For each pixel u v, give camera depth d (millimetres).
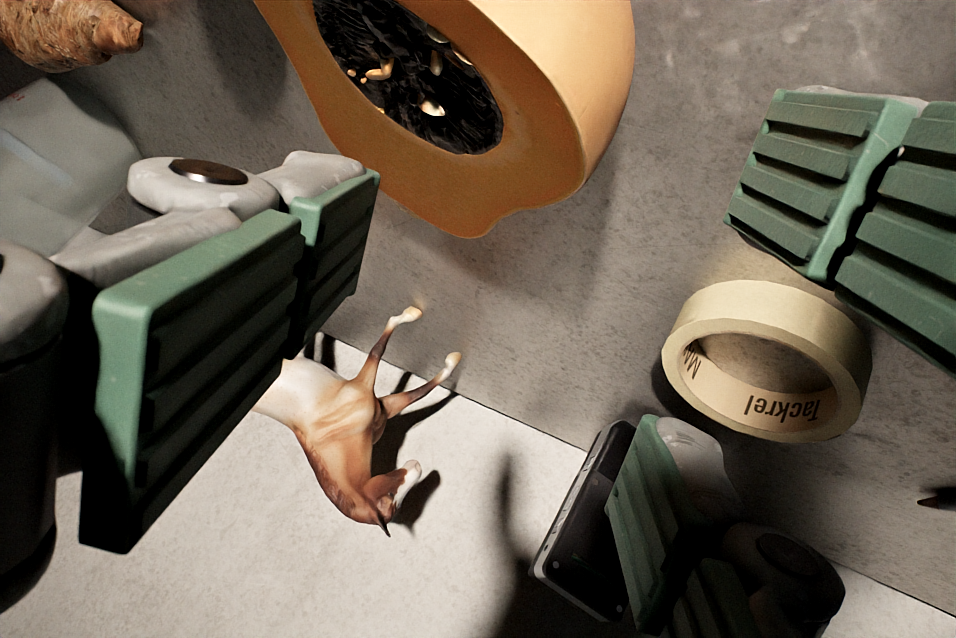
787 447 399
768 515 471
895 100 68
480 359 514
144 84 461
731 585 76
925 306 54
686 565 89
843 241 73
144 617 506
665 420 111
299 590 508
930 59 209
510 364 496
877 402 333
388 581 506
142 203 65
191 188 64
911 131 62
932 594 440
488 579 501
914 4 200
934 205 56
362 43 222
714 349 366
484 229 321
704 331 320
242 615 501
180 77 432
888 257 61
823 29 218
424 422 585
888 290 59
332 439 446
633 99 274
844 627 460
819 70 228
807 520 450
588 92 182
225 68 400
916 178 59
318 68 261
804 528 459
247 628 495
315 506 548
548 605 486
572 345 435
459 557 512
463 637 478
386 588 503
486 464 556
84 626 506
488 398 560
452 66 201
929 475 354
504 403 551
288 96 389
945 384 303
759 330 301
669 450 104
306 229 75
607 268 361
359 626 489
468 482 548
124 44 391
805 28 220
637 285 359
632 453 113
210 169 71
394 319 499
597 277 371
